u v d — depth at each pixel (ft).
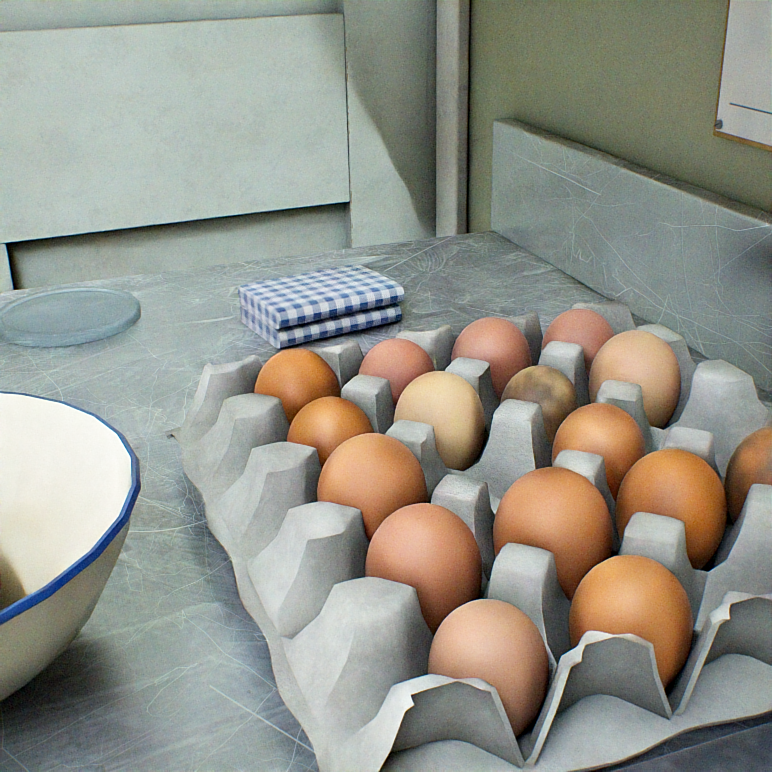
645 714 1.154
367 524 1.393
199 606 1.453
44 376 2.190
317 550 1.299
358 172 3.422
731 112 2.074
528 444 1.588
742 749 0.678
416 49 3.337
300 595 1.298
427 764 1.085
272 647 1.246
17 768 1.183
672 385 1.736
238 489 1.517
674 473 1.366
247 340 2.352
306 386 1.708
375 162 3.432
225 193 3.282
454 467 1.645
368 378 1.722
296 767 1.176
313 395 1.712
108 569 1.212
